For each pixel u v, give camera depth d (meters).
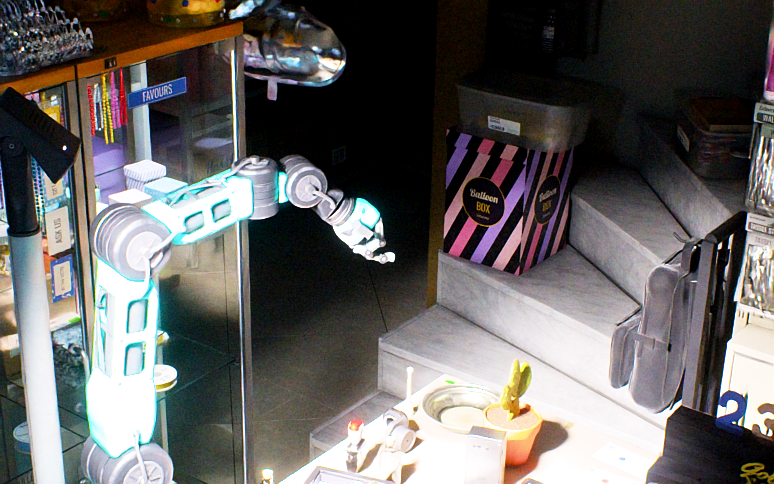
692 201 3.887
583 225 4.213
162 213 1.947
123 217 1.917
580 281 4.047
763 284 2.877
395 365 4.102
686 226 3.946
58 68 2.213
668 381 3.104
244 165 2.028
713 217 3.715
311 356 4.684
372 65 6.758
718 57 4.129
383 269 5.389
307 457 4.073
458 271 4.214
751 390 2.994
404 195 6.172
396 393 4.139
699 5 4.113
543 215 4.103
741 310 3.071
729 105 3.851
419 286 5.243
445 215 4.185
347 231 2.143
